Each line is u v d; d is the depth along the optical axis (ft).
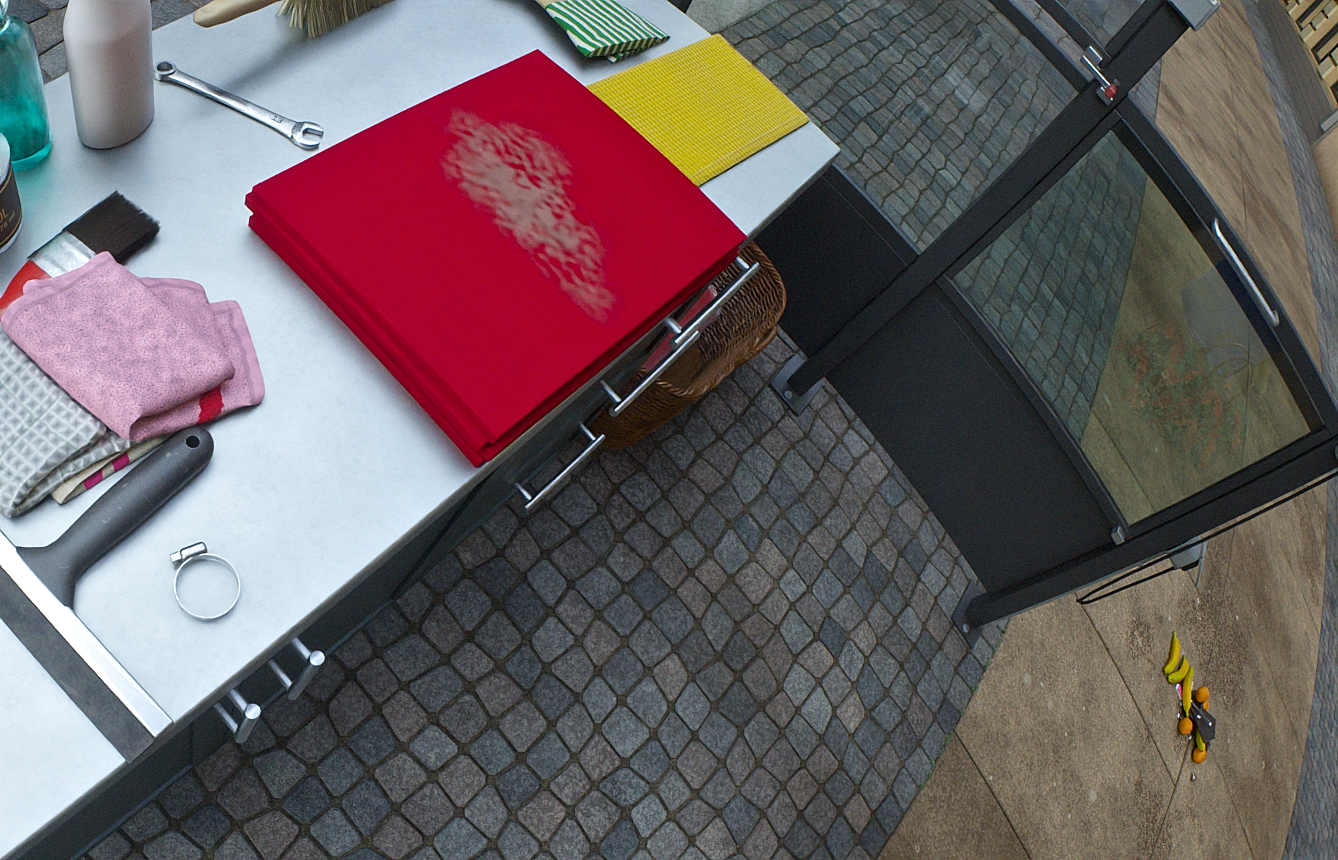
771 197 2.282
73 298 1.914
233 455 1.944
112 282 1.943
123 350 1.854
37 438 1.825
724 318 5.202
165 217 2.142
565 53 2.426
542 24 2.470
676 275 1.973
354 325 2.018
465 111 2.113
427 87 2.330
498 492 3.705
